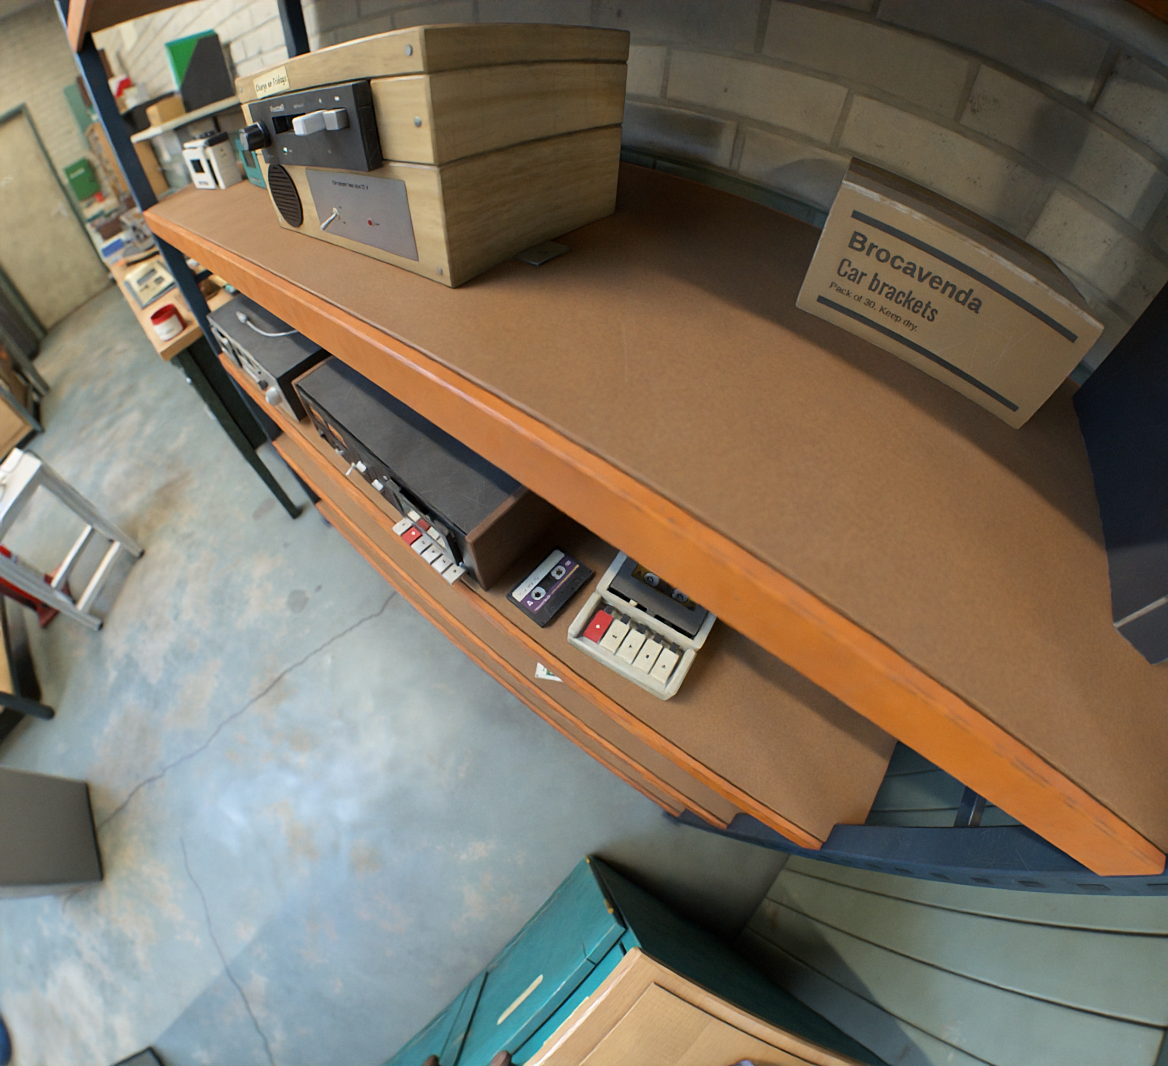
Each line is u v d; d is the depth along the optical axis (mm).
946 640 148
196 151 481
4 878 432
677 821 1030
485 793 1083
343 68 182
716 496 187
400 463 516
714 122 411
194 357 965
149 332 890
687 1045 244
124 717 1072
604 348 242
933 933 394
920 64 231
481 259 280
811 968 555
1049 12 117
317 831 980
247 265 330
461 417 237
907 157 306
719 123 409
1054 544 174
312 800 1029
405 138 203
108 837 833
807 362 246
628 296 276
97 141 1489
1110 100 127
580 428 207
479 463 517
